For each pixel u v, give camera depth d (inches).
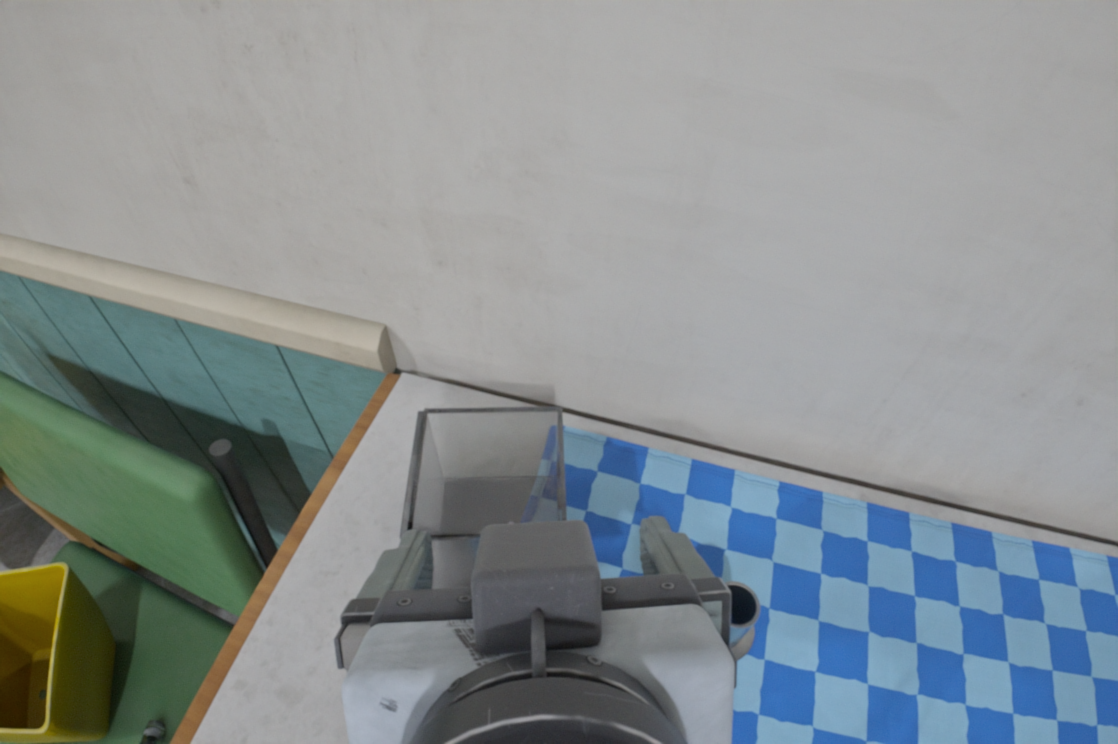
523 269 14.12
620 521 14.57
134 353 22.66
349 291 16.48
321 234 15.07
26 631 25.32
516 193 12.56
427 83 11.18
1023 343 11.77
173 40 11.72
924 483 15.96
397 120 11.97
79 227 17.78
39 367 27.26
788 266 12.09
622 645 5.74
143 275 18.15
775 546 14.32
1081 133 8.53
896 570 13.99
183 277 18.10
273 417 23.12
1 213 18.50
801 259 11.88
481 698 4.50
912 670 12.45
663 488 15.21
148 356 22.47
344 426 21.98
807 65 9.16
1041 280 10.63
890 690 12.18
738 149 10.55
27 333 24.63
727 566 13.94
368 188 13.53
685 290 13.28
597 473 15.41
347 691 5.22
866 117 9.49
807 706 11.97
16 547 48.24
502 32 10.08
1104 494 14.29
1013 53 8.07
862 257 11.46
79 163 15.45
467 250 14.15
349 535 14.03
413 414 16.39
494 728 4.15
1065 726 11.54
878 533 14.62
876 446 15.39
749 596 12.03
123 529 22.56
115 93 13.20
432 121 11.78
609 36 9.68
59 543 49.02
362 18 10.48
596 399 17.11
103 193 16.17
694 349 14.57
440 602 6.75
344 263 15.67
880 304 12.14
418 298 15.92
